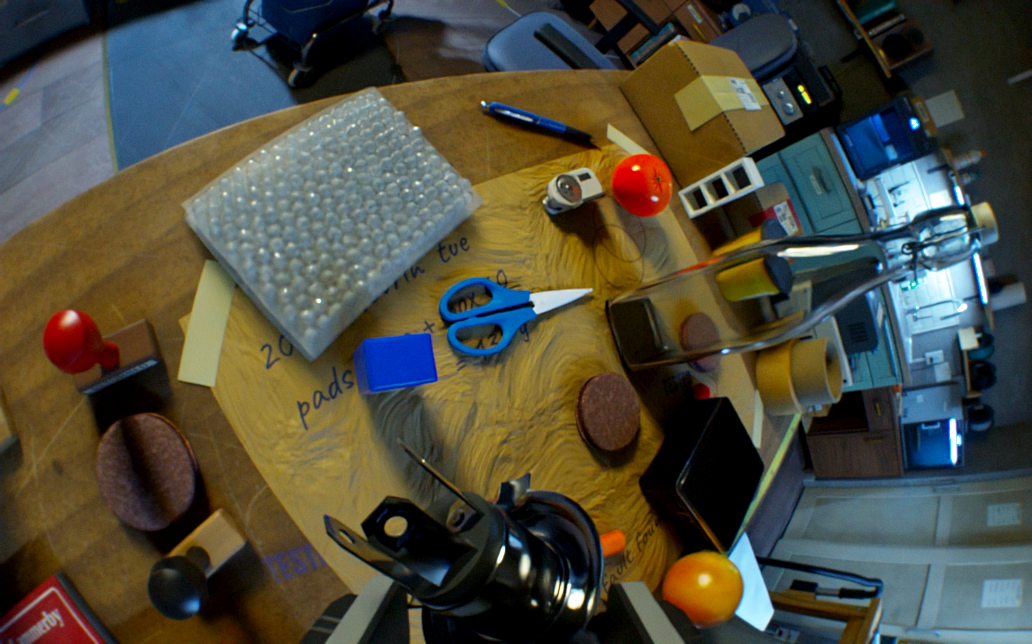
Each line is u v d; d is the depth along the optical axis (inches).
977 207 4.70
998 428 50.80
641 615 2.35
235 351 7.77
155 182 7.08
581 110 15.68
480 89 13.04
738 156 15.28
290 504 7.73
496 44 35.59
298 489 7.92
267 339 8.23
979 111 36.09
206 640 5.69
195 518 6.47
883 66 43.61
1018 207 36.55
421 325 10.34
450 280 11.02
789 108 56.30
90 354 4.27
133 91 29.10
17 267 4.59
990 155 37.98
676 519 12.92
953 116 41.17
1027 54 21.32
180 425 6.77
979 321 51.39
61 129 23.23
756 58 25.44
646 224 16.11
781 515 80.60
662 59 15.18
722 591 10.59
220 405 7.36
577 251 13.70
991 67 29.56
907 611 39.32
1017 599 22.06
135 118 29.41
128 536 5.42
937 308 59.23
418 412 9.84
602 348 13.41
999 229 41.81
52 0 15.12
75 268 5.68
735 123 14.97
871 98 53.31
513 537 2.36
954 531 44.86
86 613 3.91
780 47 23.96
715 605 10.42
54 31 19.12
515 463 10.93
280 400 8.14
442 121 11.93
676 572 11.95
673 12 61.50
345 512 8.36
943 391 60.63
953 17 30.61
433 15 55.33
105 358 5.17
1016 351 44.69
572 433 12.12
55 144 22.86
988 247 45.17
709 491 12.13
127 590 4.98
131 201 6.67
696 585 11.00
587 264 13.82
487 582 2.09
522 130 13.63
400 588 2.74
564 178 13.19
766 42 25.20
